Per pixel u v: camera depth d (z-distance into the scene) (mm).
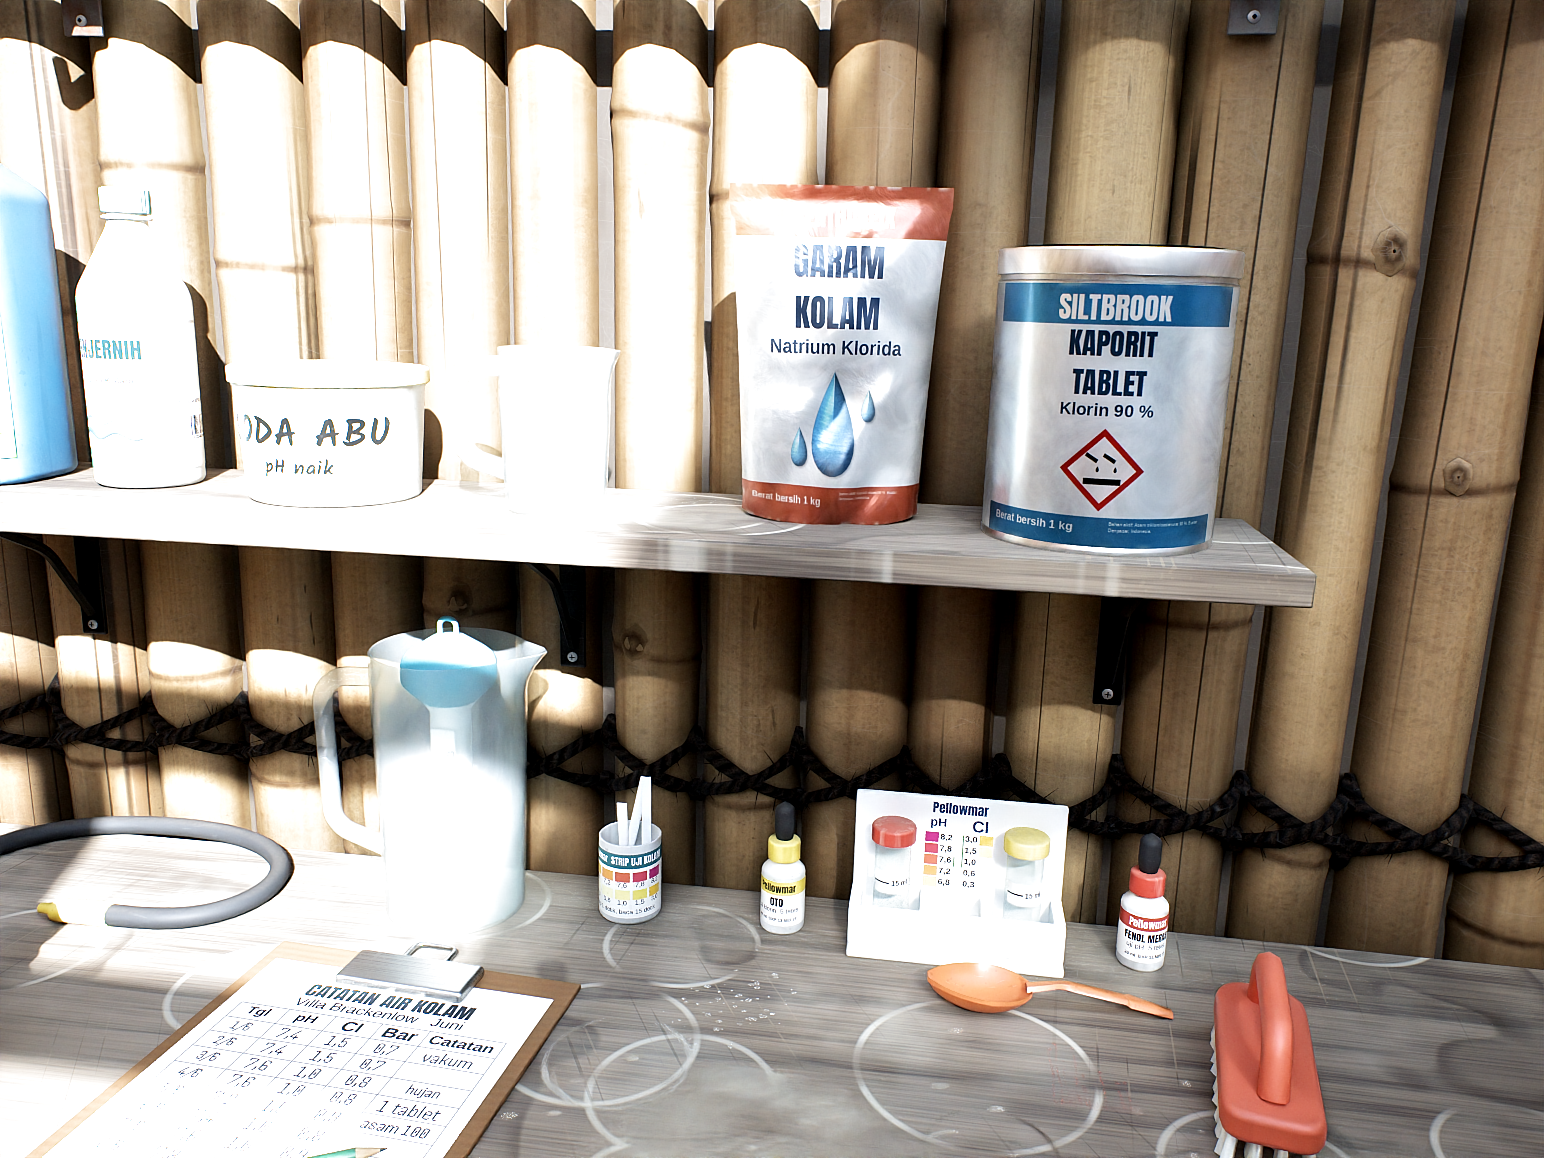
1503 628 859
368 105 879
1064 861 919
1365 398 818
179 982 800
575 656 925
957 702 907
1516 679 853
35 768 1048
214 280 952
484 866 970
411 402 806
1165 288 664
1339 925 919
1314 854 891
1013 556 691
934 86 832
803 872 874
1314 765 877
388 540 742
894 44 810
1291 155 799
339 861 972
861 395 768
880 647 904
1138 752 906
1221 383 699
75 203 932
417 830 1016
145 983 798
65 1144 643
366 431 780
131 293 805
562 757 952
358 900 911
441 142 868
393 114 893
